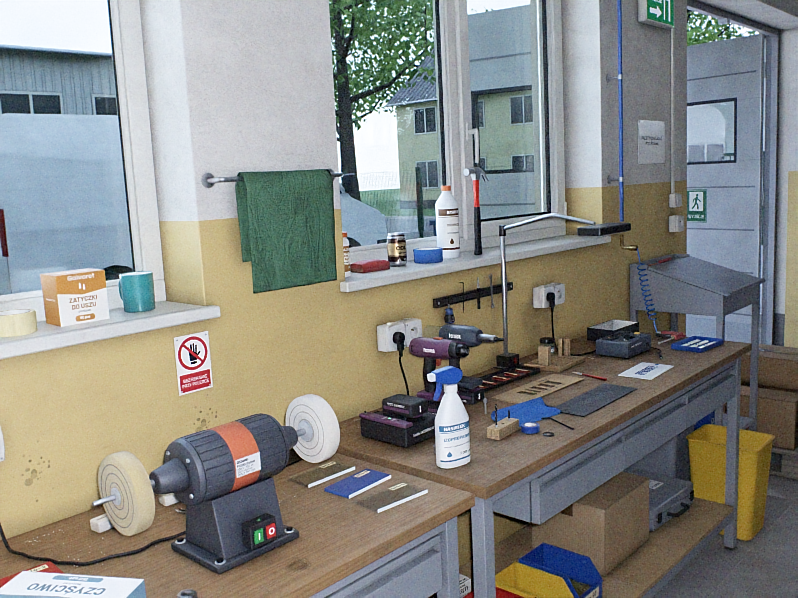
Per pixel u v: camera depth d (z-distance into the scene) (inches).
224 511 59.02
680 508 124.16
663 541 115.04
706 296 138.08
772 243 242.61
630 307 148.40
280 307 86.22
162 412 76.22
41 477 67.75
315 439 66.53
